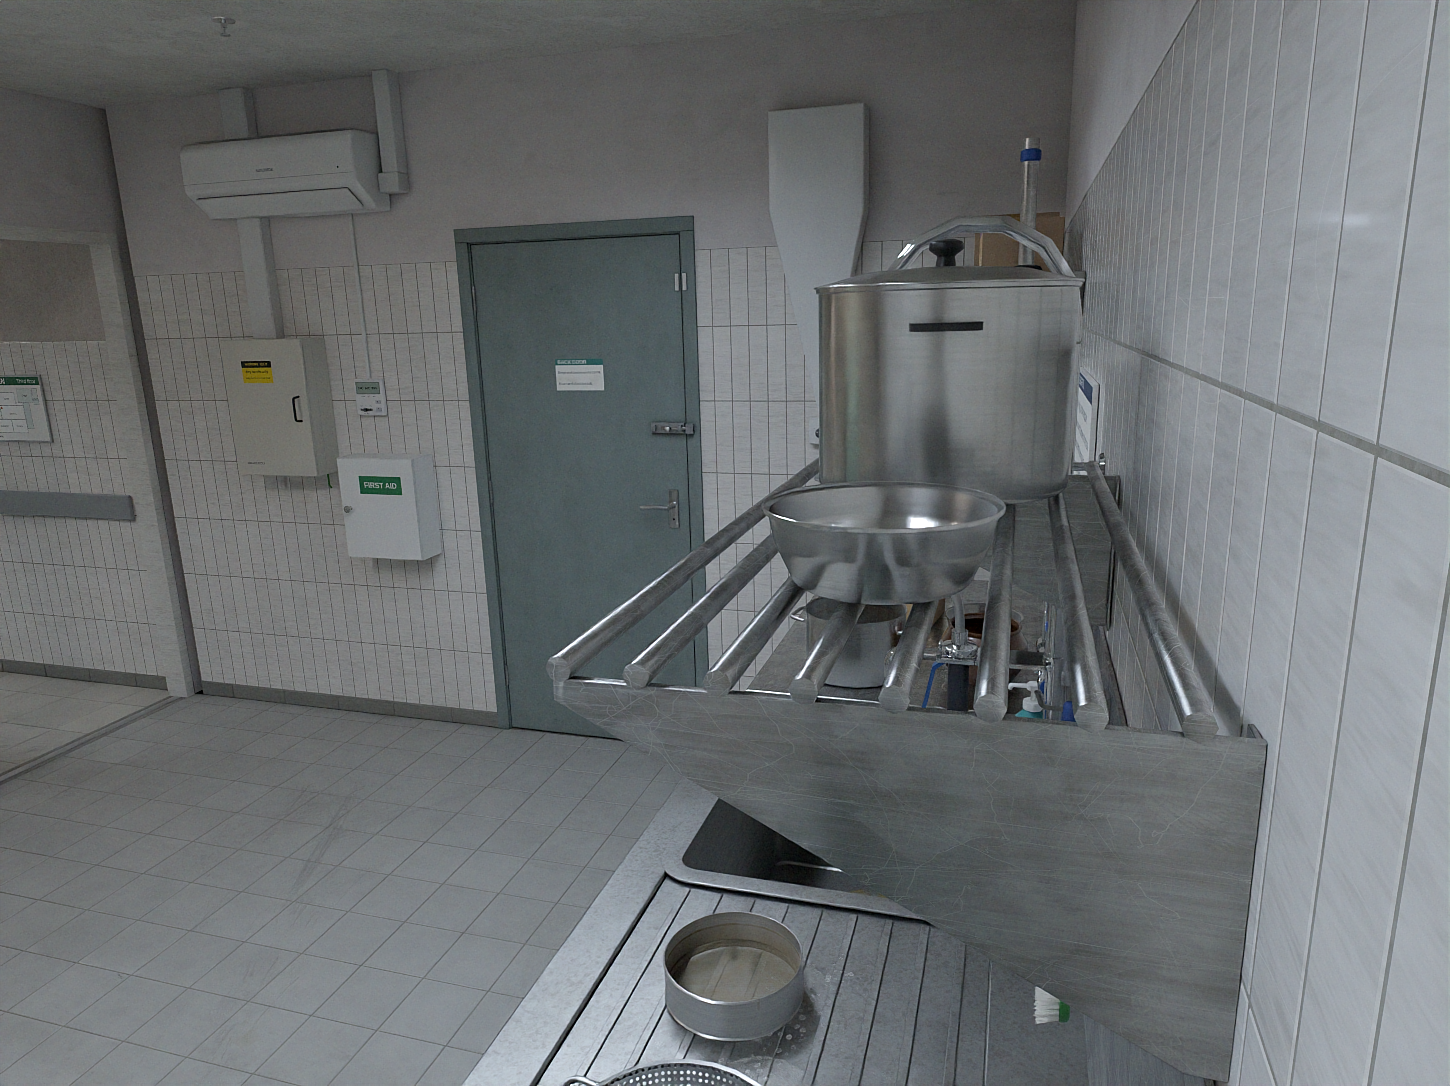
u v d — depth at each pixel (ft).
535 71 11.233
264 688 14.713
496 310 12.106
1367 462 1.066
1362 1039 1.005
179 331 13.616
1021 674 7.434
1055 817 1.534
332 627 14.062
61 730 13.908
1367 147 1.112
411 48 10.714
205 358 13.591
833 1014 3.948
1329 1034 1.104
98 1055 7.671
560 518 12.538
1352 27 1.183
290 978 8.512
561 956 4.306
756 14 9.823
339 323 12.814
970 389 2.752
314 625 14.152
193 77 11.710
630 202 11.270
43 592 15.641
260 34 10.045
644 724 1.717
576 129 11.253
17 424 14.891
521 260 11.848
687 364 11.491
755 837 6.568
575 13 9.631
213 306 13.345
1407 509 0.952
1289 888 1.281
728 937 4.357
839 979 4.137
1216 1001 1.528
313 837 10.838
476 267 12.047
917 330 2.669
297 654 14.378
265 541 14.050
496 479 12.680
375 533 12.872
